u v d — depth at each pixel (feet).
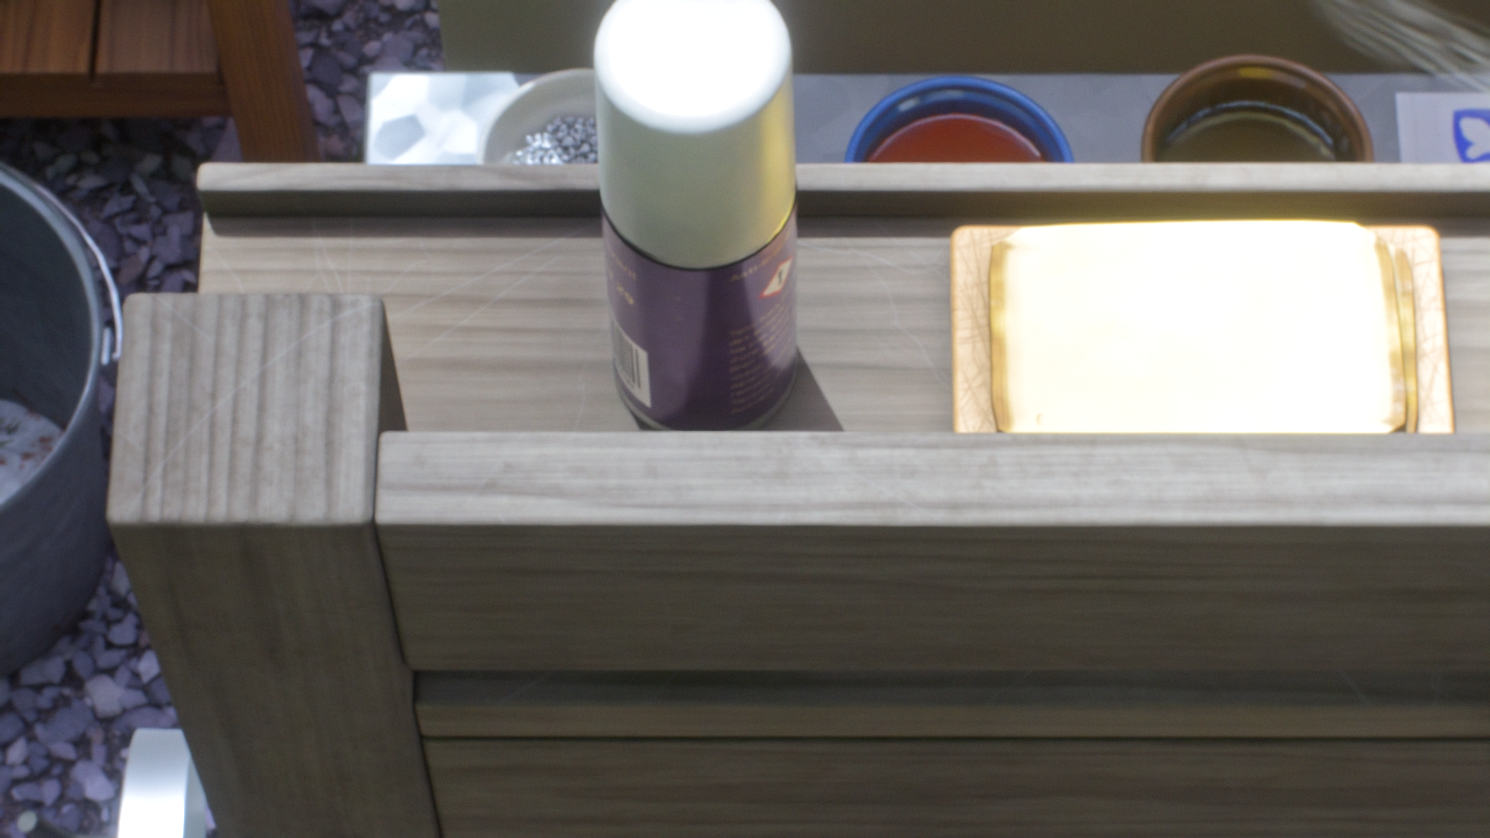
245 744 3.187
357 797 3.289
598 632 2.990
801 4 5.920
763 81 2.803
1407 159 5.498
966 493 2.831
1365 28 6.025
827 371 3.239
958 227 3.295
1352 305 3.201
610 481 2.836
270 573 2.897
